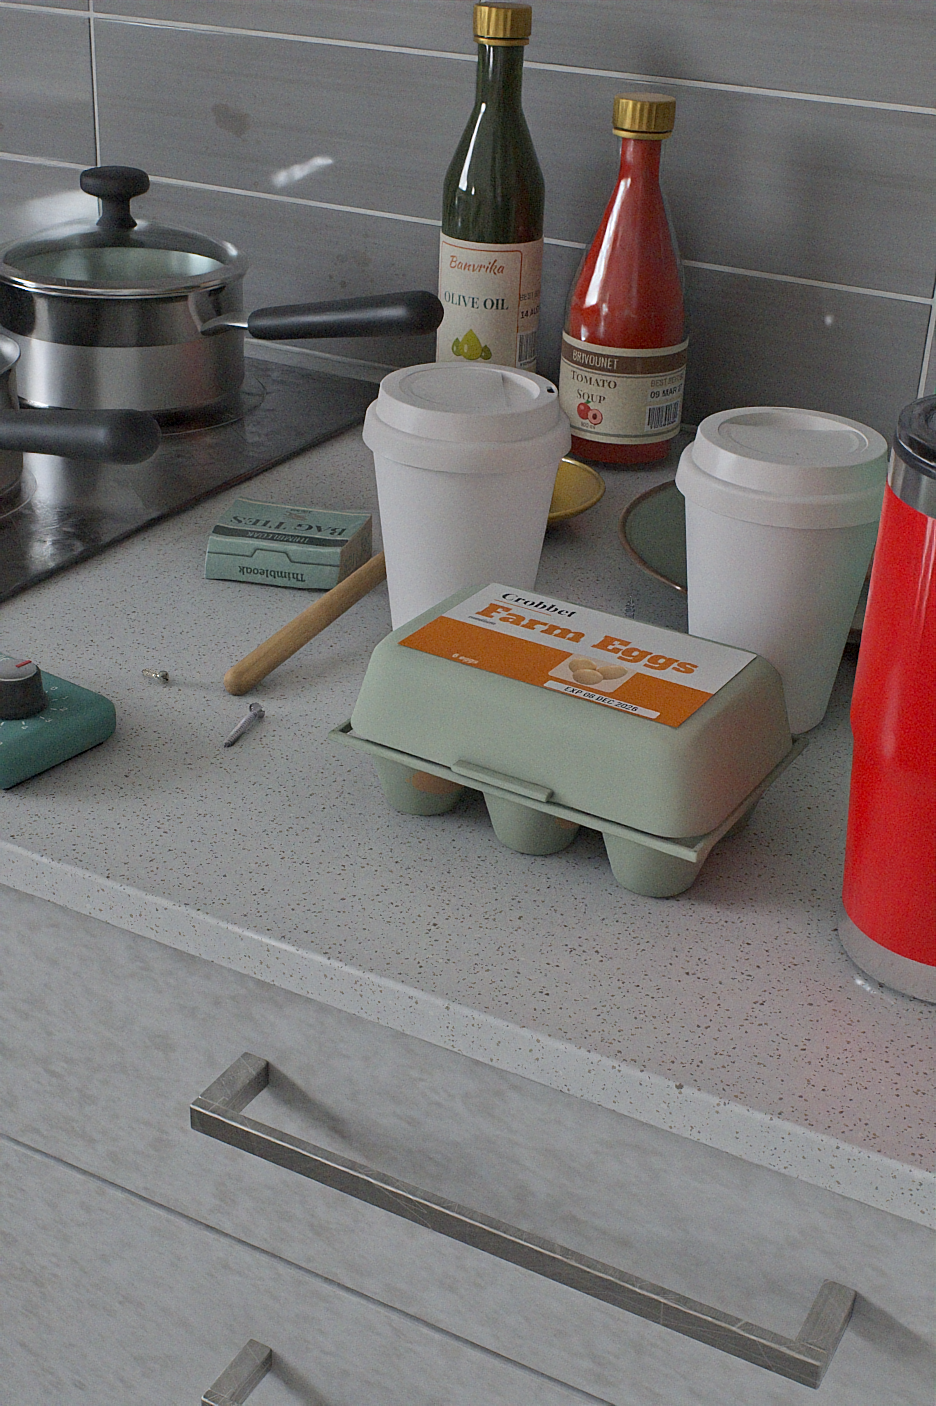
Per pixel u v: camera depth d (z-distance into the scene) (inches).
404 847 26.48
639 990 23.54
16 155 51.51
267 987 25.76
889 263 40.81
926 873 22.61
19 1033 28.98
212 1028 26.68
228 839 26.47
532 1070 22.86
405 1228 26.37
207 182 48.70
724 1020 23.04
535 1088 24.04
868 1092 21.86
